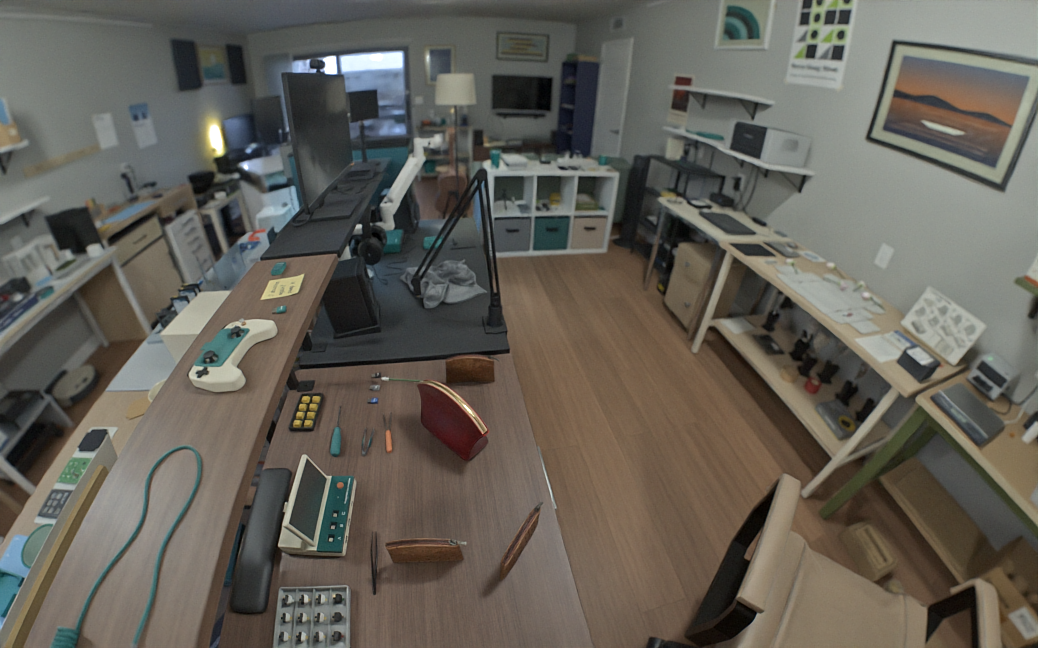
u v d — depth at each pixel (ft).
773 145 5.418
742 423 5.733
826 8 4.474
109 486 0.932
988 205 2.840
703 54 8.071
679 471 5.013
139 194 7.704
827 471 4.053
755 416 5.851
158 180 8.852
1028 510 1.568
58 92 4.769
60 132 5.057
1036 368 2.346
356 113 4.487
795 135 5.356
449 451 2.509
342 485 2.126
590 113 15.151
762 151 5.587
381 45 14.992
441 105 17.190
